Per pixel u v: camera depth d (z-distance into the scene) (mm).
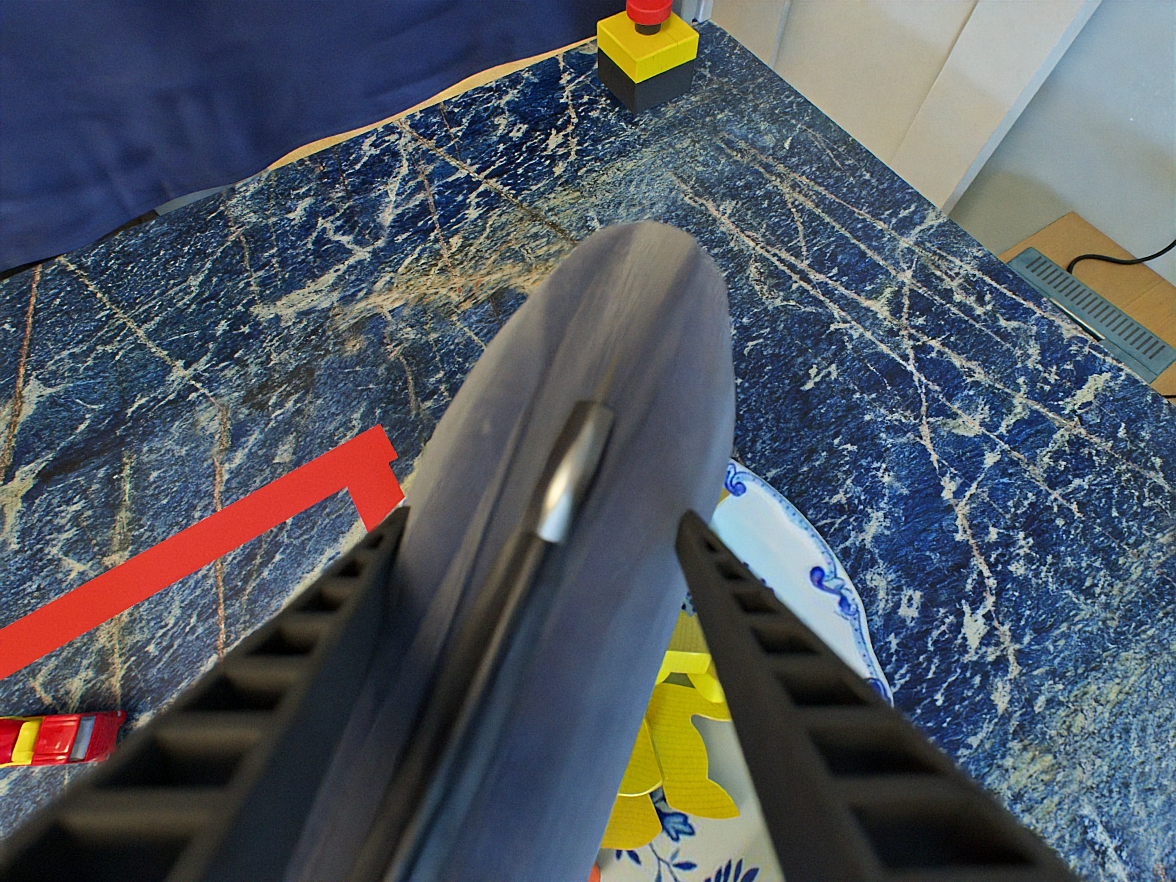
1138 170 768
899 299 451
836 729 67
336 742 77
